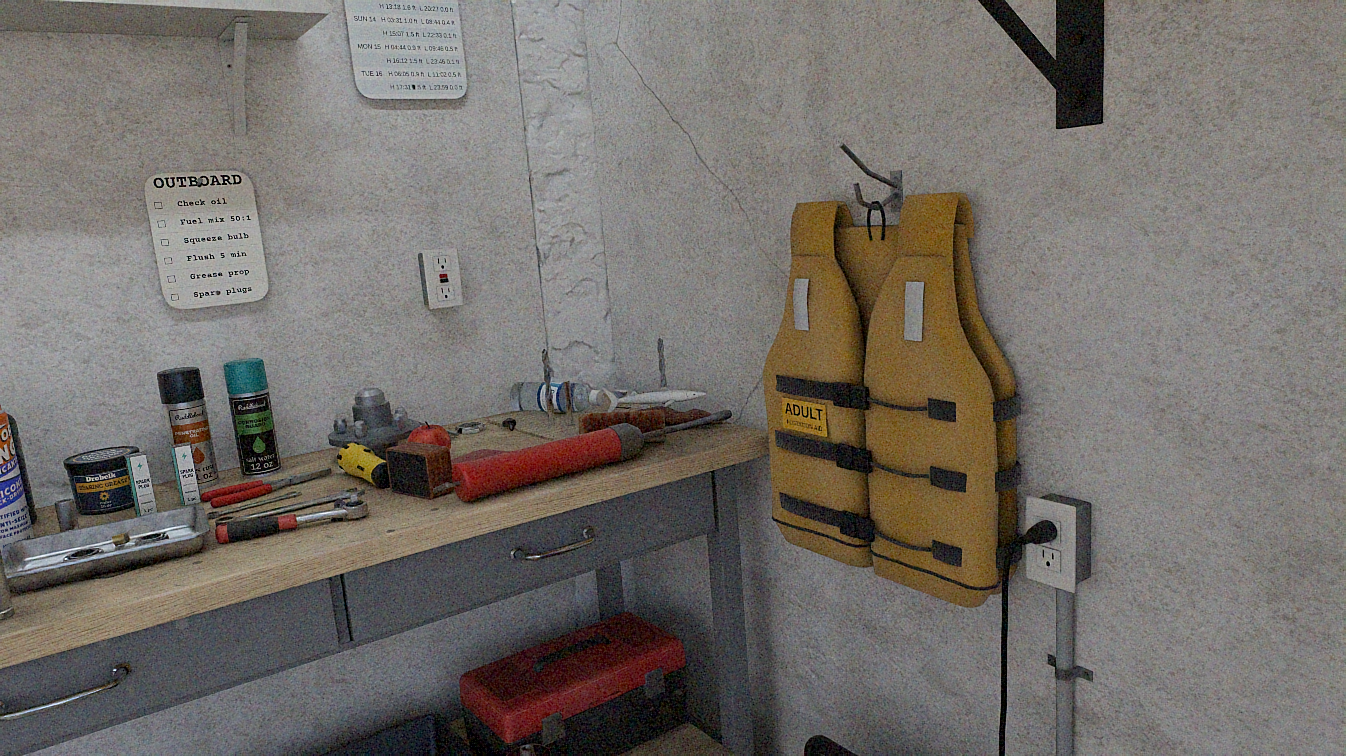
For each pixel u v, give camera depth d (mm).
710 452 1551
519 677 1722
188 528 1331
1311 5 899
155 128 1556
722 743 1775
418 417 1873
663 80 1787
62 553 1264
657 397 1716
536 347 2006
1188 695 1124
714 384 1820
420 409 1874
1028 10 1142
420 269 1834
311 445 1760
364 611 1301
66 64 1477
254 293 1658
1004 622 1169
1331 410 945
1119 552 1167
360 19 1709
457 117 1849
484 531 1331
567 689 1676
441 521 1292
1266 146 953
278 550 1220
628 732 1769
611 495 1448
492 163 1902
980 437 1197
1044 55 1045
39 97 1462
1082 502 1187
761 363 1689
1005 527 1265
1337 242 916
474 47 1853
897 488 1324
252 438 1585
